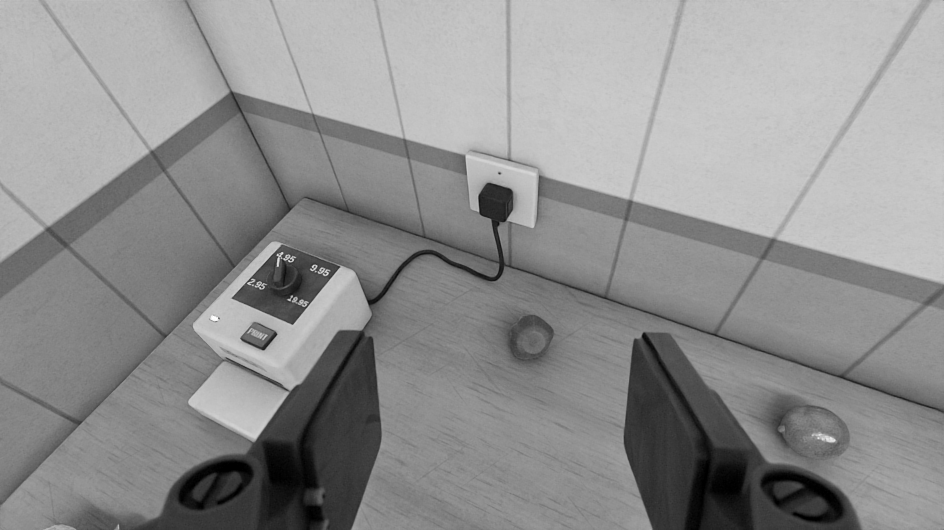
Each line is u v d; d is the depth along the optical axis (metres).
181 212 0.655
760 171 0.422
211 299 0.665
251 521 0.064
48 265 0.532
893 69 0.330
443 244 0.708
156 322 0.673
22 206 0.495
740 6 0.340
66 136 0.510
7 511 0.511
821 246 0.449
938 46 0.311
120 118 0.551
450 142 0.557
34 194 0.501
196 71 0.613
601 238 0.564
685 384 0.088
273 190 0.791
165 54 0.573
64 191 0.524
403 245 0.709
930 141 0.351
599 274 0.613
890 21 0.312
